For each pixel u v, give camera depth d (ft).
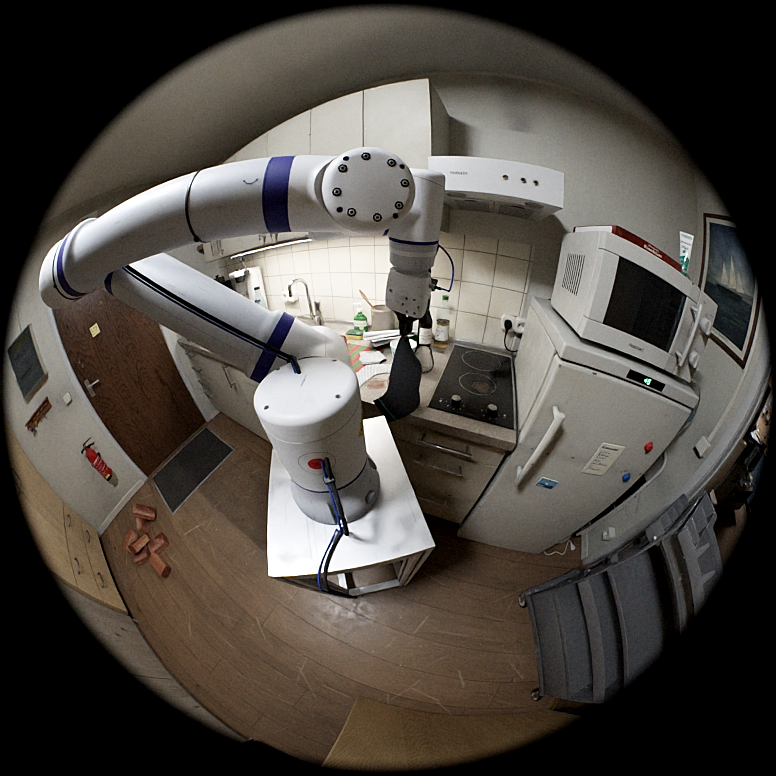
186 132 1.144
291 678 1.351
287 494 1.469
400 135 1.444
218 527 3.567
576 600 1.535
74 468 1.612
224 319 1.070
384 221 0.628
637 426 1.231
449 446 2.535
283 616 2.371
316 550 1.154
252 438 5.789
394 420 2.447
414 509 1.403
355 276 3.813
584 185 1.466
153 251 0.489
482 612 2.449
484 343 3.538
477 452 2.404
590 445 1.577
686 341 0.725
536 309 2.268
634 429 1.260
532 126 1.240
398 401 2.267
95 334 2.250
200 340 1.072
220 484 4.468
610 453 1.484
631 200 1.133
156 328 3.988
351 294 4.062
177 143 1.296
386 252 3.341
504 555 3.282
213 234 0.562
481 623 2.278
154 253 0.509
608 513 2.516
